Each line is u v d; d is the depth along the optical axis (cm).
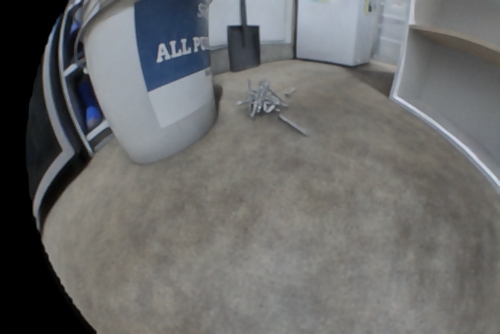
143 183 17.0
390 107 45.4
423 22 32.7
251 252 12.8
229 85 57.2
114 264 6.0
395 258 11.9
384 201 18.0
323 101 43.8
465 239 11.1
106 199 12.2
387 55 266.8
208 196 17.5
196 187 18.3
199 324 5.8
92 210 9.2
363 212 16.8
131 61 10.7
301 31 107.7
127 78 11.5
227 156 23.7
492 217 11.9
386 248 13.0
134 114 14.8
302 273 11.5
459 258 9.5
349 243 13.9
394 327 5.9
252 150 25.2
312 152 25.4
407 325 5.6
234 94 47.6
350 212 16.9
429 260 10.7
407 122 37.5
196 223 14.3
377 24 239.0
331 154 25.2
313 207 17.5
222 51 74.6
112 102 11.6
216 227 14.4
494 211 12.6
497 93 19.8
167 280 8.2
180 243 11.9
